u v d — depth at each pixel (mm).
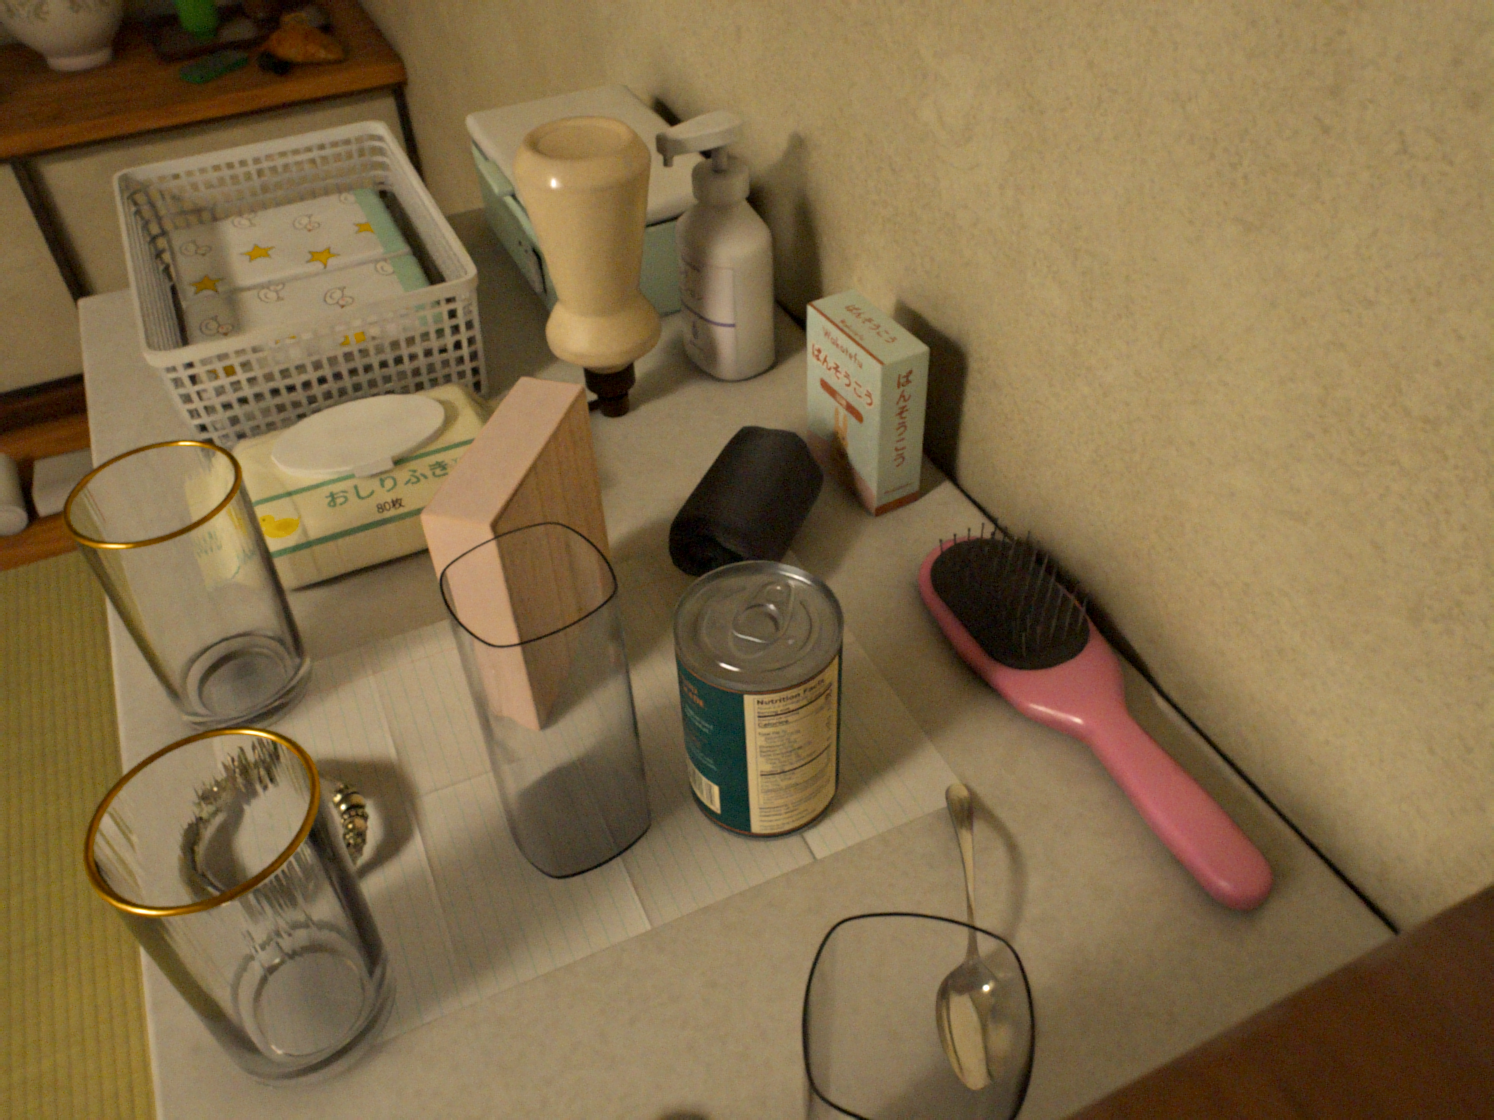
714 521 580
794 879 493
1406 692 431
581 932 477
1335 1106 146
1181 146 448
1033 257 555
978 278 603
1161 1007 447
